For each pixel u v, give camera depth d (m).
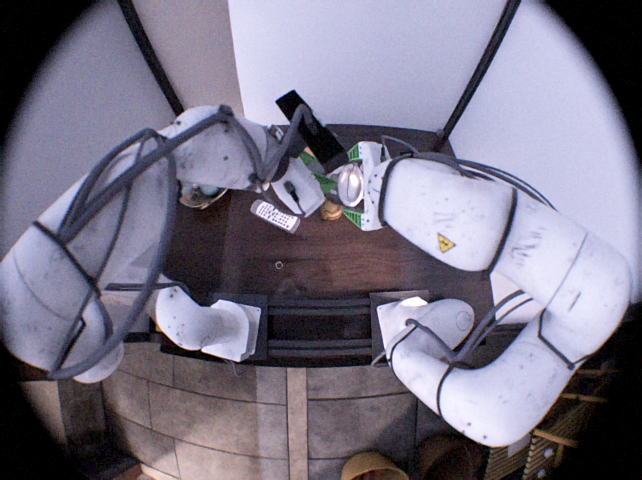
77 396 0.754
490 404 0.114
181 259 0.671
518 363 0.124
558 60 0.219
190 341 0.298
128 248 0.123
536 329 0.140
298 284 0.648
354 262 0.671
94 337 0.125
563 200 0.337
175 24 0.385
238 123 0.163
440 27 0.424
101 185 0.100
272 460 0.960
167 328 0.296
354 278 0.654
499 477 0.589
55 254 0.077
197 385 1.119
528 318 0.450
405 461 0.939
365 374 1.166
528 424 0.086
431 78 0.619
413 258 0.674
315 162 0.348
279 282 0.650
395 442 0.999
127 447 0.862
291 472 0.926
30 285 0.061
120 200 0.108
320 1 0.394
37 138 0.182
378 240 0.695
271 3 0.391
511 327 0.491
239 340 0.480
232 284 0.646
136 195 0.116
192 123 0.148
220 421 1.043
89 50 0.227
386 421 1.056
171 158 0.138
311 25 0.470
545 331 0.129
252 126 0.194
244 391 1.124
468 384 0.144
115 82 0.364
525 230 0.130
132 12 0.276
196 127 0.139
